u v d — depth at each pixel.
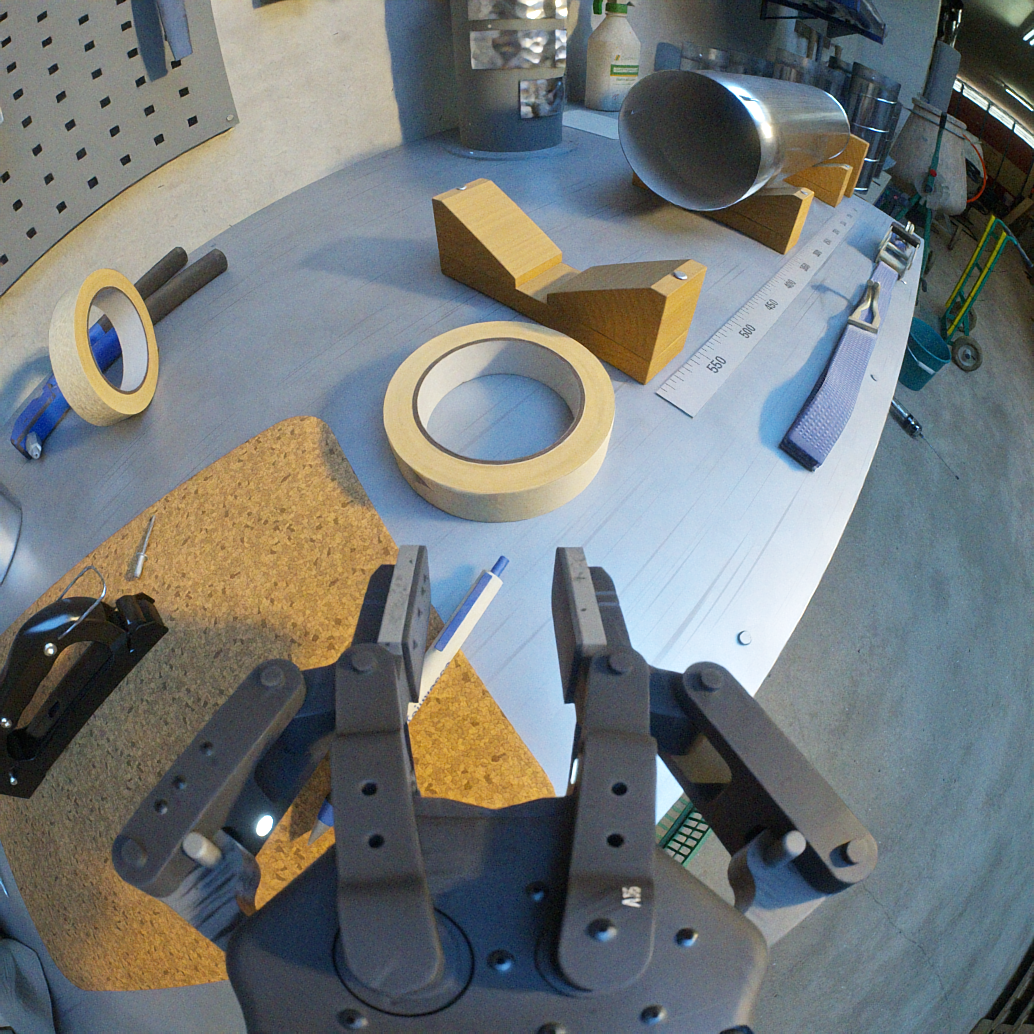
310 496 0.224
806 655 1.037
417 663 0.109
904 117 1.435
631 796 0.063
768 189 0.327
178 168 0.303
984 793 0.739
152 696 0.174
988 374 1.614
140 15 0.118
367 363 0.272
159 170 0.287
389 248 0.338
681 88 0.286
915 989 0.430
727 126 0.382
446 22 0.364
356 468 0.235
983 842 0.651
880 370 0.273
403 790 0.063
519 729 0.176
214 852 0.054
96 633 0.153
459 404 0.253
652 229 0.349
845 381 0.245
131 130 0.219
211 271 0.333
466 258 0.284
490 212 0.267
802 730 0.947
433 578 0.207
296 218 0.387
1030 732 0.784
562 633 0.117
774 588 0.200
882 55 1.158
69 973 0.071
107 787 0.147
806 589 0.199
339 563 0.207
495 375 0.263
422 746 0.170
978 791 0.750
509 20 0.285
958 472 1.297
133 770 0.154
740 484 0.227
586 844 0.057
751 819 0.070
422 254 0.330
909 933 0.574
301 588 0.201
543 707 0.180
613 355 0.258
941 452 1.341
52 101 0.121
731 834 0.075
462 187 0.263
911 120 1.168
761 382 0.261
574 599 0.110
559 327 0.273
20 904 0.087
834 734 0.931
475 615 0.186
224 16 0.193
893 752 0.880
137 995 0.085
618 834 0.058
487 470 0.202
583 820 0.060
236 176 0.364
